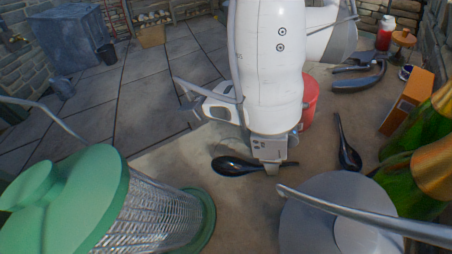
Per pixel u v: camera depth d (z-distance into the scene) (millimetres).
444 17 415
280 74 130
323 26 208
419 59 476
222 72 1376
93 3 1241
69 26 622
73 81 543
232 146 211
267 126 126
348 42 198
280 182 149
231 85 175
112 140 363
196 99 172
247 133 249
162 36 1672
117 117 519
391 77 411
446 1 406
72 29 650
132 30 1624
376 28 1158
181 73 1242
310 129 269
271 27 127
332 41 199
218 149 197
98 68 847
